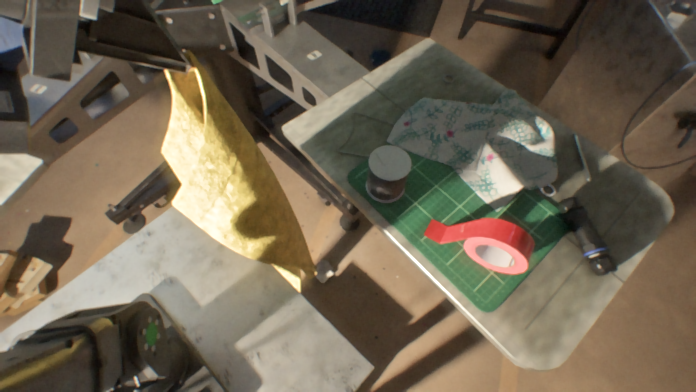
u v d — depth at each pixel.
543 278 0.484
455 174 0.569
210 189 0.377
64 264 1.419
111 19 0.235
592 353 1.257
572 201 0.509
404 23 2.241
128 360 0.292
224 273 0.461
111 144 1.736
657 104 0.915
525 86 1.960
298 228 0.512
